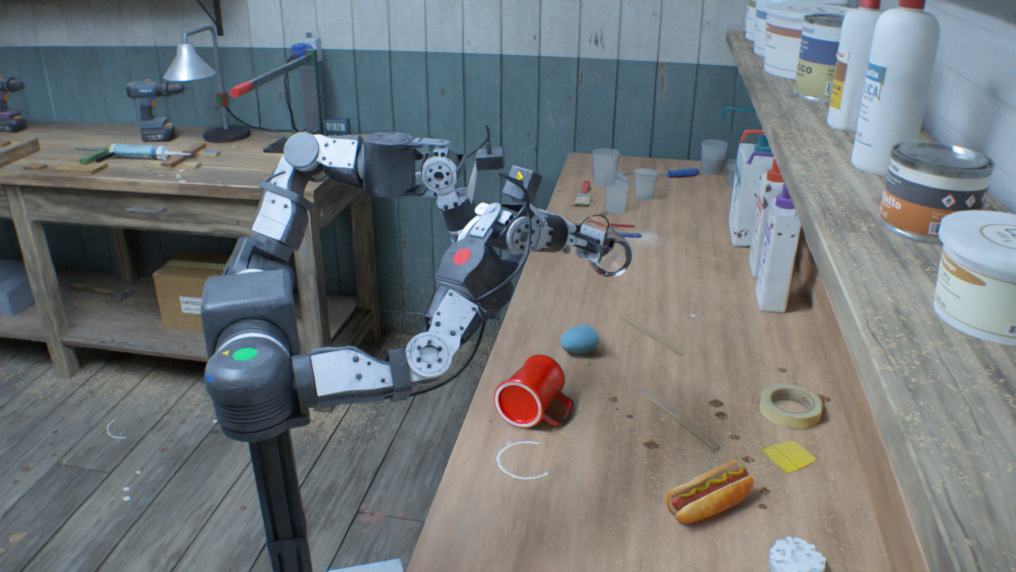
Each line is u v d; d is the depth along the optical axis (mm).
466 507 1221
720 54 2727
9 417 2869
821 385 1528
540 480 1279
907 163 769
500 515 1206
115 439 2769
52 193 2732
